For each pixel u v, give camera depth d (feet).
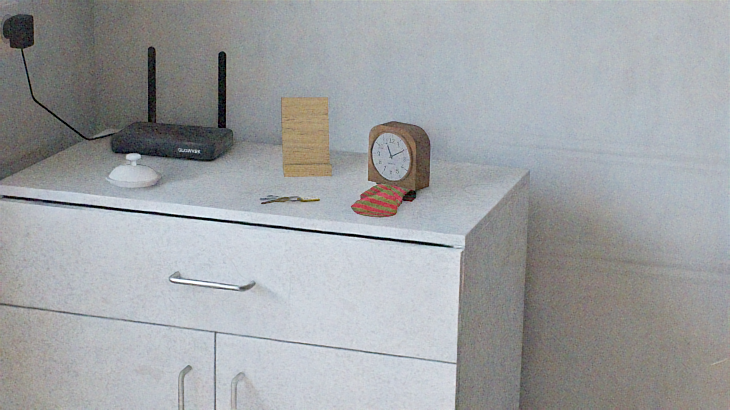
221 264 9.585
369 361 9.460
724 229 10.740
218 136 10.638
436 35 10.989
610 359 11.151
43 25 11.006
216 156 10.553
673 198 10.789
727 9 10.426
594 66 10.741
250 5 11.306
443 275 9.219
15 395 10.172
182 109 11.618
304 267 9.443
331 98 11.292
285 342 9.585
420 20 10.997
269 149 10.845
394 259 9.280
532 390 11.356
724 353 10.923
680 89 10.619
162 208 9.681
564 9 10.713
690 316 10.932
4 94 10.631
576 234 11.024
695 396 11.043
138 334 9.838
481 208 9.692
